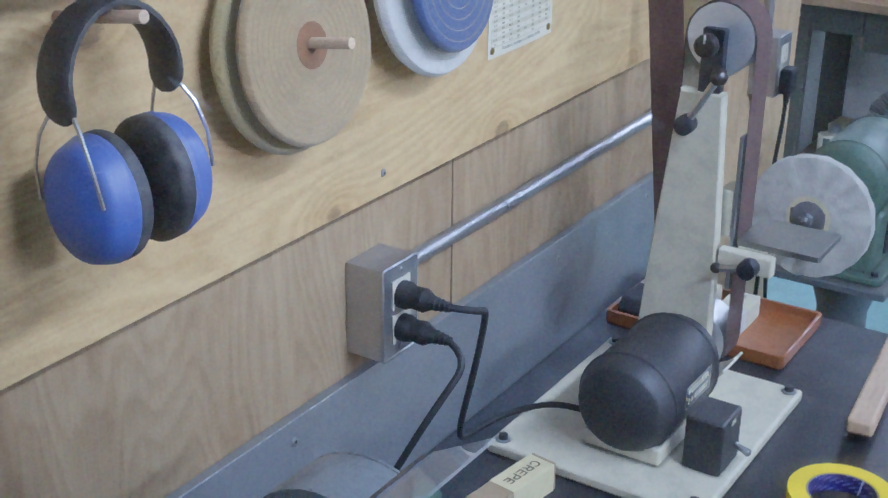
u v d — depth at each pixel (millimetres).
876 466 1605
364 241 1426
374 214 1430
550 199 1785
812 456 1625
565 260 1836
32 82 969
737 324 1722
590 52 1740
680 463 1578
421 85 1413
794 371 1823
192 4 1092
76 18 918
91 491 1152
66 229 950
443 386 1620
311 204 1294
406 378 1539
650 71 1829
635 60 1867
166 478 1234
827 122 4872
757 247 1620
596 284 1946
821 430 1681
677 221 1647
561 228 1835
